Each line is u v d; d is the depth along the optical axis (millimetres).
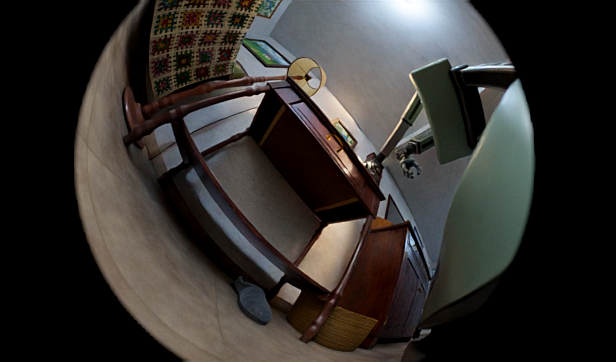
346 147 636
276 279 553
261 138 827
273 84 548
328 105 1702
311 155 613
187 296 91
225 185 637
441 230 1759
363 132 2019
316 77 1975
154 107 295
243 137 814
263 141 762
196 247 369
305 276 329
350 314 258
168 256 138
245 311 191
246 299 234
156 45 172
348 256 870
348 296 559
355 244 961
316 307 330
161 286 58
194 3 144
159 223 195
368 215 572
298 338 184
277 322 256
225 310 142
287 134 632
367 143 1921
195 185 541
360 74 1602
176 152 527
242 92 439
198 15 220
